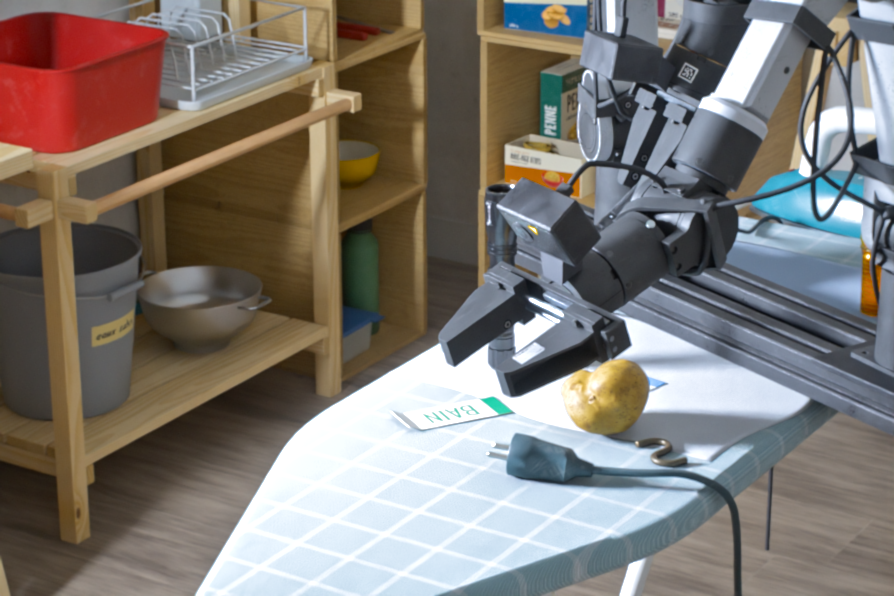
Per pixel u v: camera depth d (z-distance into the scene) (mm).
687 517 1975
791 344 2202
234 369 4137
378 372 4492
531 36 4397
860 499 3967
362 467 2050
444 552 1899
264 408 4334
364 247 4570
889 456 4128
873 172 2080
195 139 4448
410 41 4422
